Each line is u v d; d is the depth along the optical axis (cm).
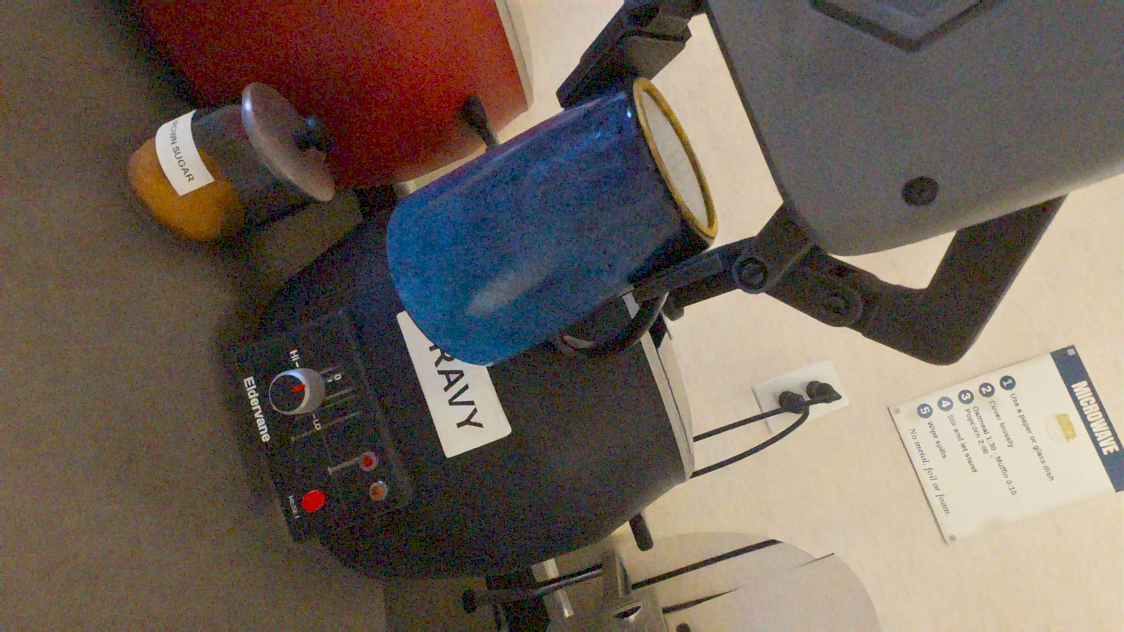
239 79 36.4
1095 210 60.3
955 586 59.3
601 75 15.3
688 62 67.1
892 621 59.8
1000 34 7.0
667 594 41.6
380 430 26.4
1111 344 59.2
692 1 14.1
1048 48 6.7
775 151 10.0
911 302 10.6
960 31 7.3
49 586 19.4
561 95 16.4
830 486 61.5
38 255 23.9
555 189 14.5
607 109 13.9
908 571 59.9
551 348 27.1
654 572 46.1
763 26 9.5
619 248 14.7
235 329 35.2
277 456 26.9
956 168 7.9
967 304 9.9
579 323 27.6
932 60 7.7
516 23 39.9
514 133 69.1
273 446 27.0
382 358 27.5
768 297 63.9
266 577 29.6
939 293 10.2
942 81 7.7
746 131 65.6
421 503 28.0
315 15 33.8
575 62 68.8
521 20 41.6
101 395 24.3
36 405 21.4
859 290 11.4
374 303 28.7
